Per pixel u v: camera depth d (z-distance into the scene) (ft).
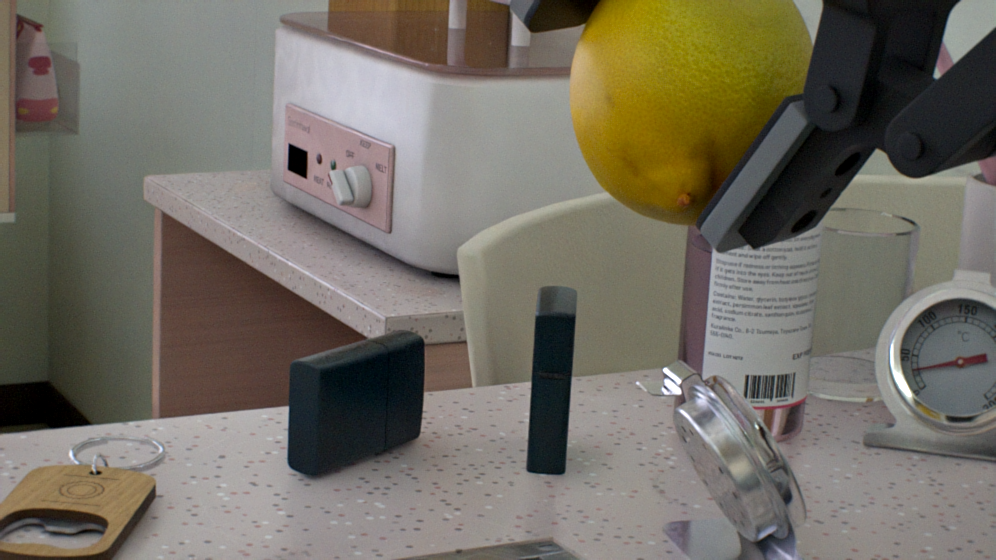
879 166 4.137
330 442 2.077
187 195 4.732
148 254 8.314
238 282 5.065
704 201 1.304
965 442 2.256
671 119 1.274
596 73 1.304
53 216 9.545
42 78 6.240
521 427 2.286
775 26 1.304
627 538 1.960
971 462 2.242
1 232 9.532
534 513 2.015
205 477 2.064
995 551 1.969
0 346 9.662
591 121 1.308
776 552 1.935
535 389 2.113
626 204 1.334
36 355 9.762
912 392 2.263
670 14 1.291
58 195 9.446
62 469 1.986
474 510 2.014
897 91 1.170
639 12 1.303
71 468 1.990
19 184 9.519
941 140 1.136
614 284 2.876
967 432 2.255
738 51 1.281
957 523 2.044
